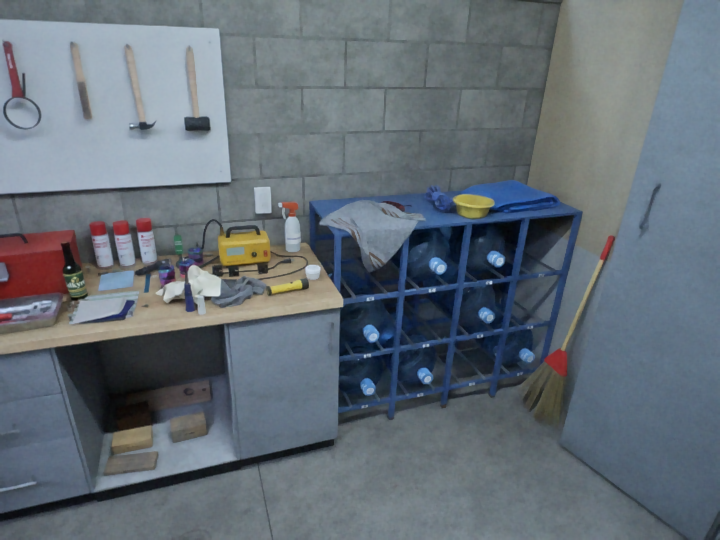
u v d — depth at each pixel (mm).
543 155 2623
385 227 2067
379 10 2127
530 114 2594
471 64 2369
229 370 1945
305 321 1961
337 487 2162
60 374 1722
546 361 2536
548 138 2573
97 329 1690
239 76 2055
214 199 2235
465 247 2245
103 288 1952
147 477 2039
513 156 2669
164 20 1886
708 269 1708
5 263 1780
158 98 1963
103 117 1928
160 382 2527
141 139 2005
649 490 2077
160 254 2260
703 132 1632
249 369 1969
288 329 1950
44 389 1722
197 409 2417
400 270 2192
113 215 2122
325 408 2190
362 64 2200
